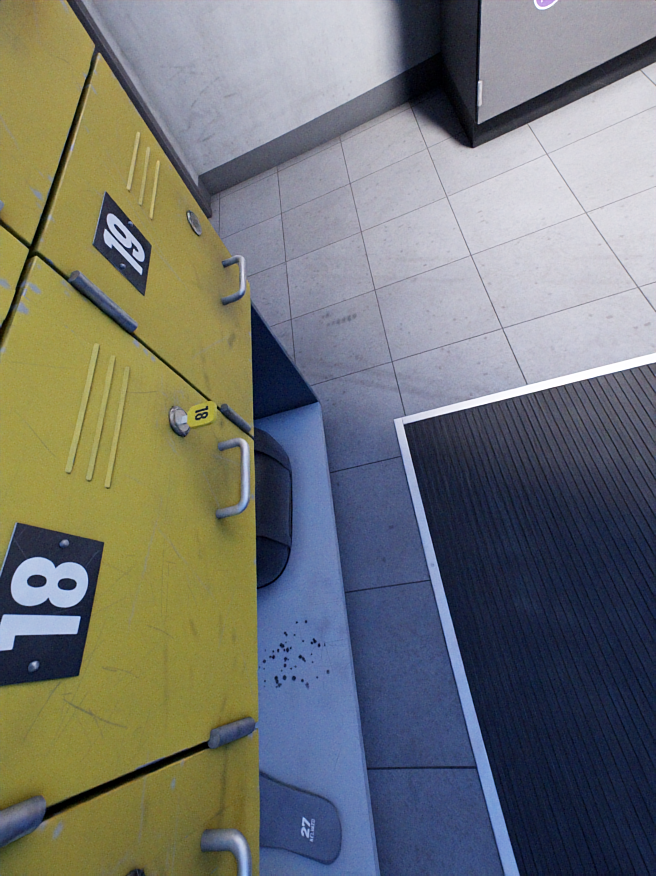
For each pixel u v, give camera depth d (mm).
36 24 363
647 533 793
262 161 1847
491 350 1078
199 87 1611
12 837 193
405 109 1697
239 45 1523
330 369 1240
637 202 1124
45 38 368
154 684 291
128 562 294
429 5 1492
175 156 1669
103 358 323
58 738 225
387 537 956
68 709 232
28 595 224
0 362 244
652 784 664
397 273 1318
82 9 1318
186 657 327
